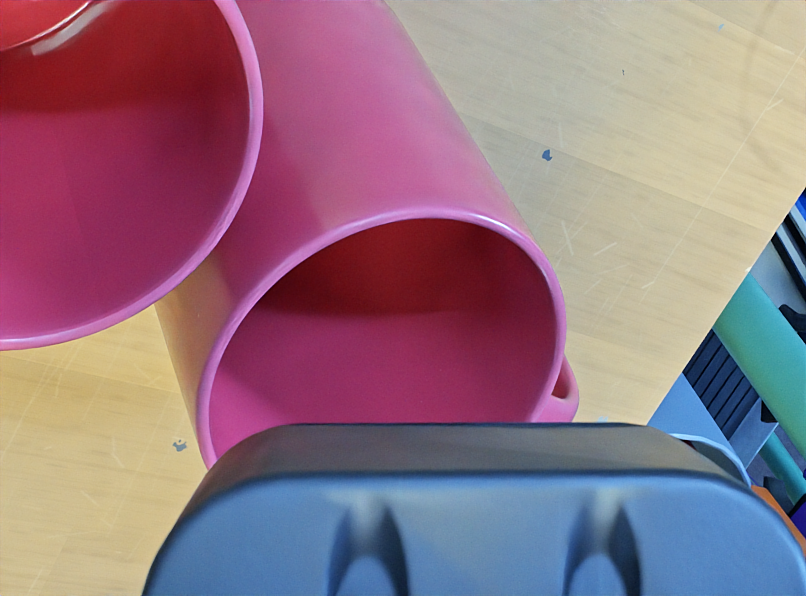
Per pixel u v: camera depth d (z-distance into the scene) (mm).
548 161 416
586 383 475
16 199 292
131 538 437
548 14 387
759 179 452
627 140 422
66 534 426
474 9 377
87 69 319
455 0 373
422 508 99
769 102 435
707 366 1469
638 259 452
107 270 275
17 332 263
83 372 395
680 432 745
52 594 437
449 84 387
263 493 98
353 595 101
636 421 495
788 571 101
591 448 111
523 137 407
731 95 428
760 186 454
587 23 393
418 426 122
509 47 388
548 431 120
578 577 102
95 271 275
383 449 108
